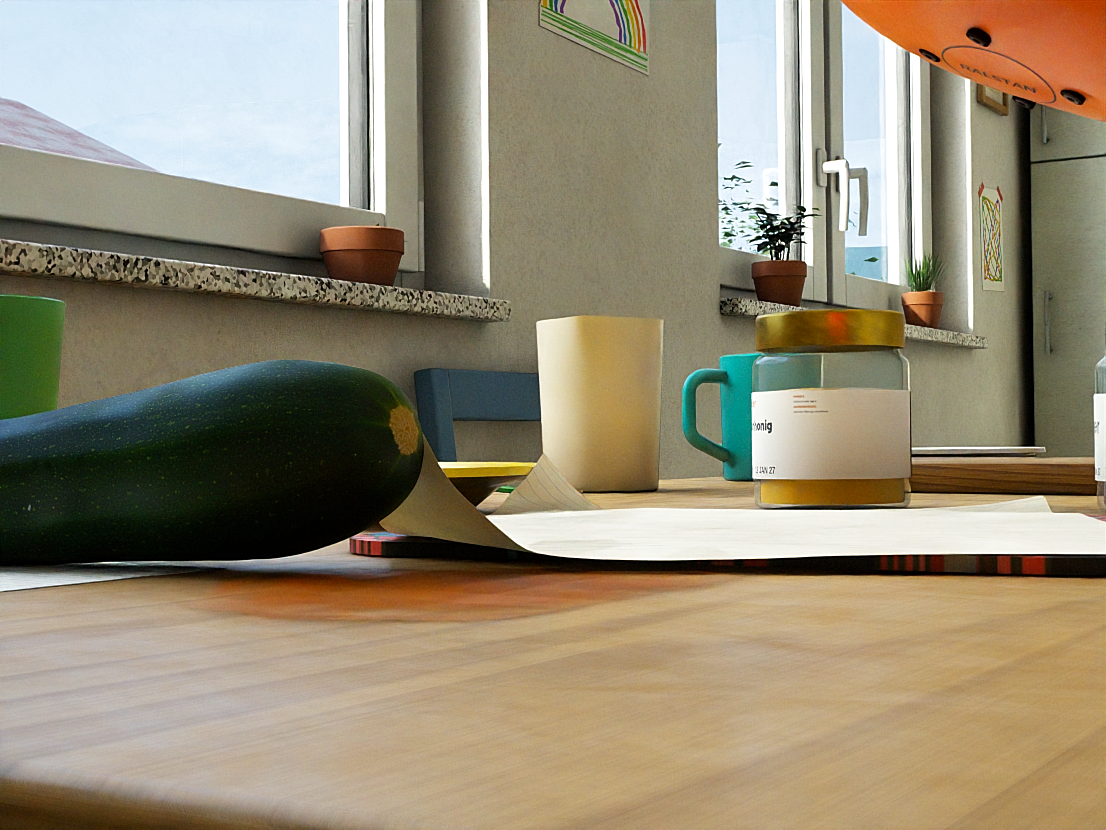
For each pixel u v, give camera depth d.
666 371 2.407
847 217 3.084
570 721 0.190
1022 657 0.240
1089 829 0.135
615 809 0.144
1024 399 4.006
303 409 0.391
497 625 0.288
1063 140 3.925
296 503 0.392
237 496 0.393
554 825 0.139
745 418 1.210
